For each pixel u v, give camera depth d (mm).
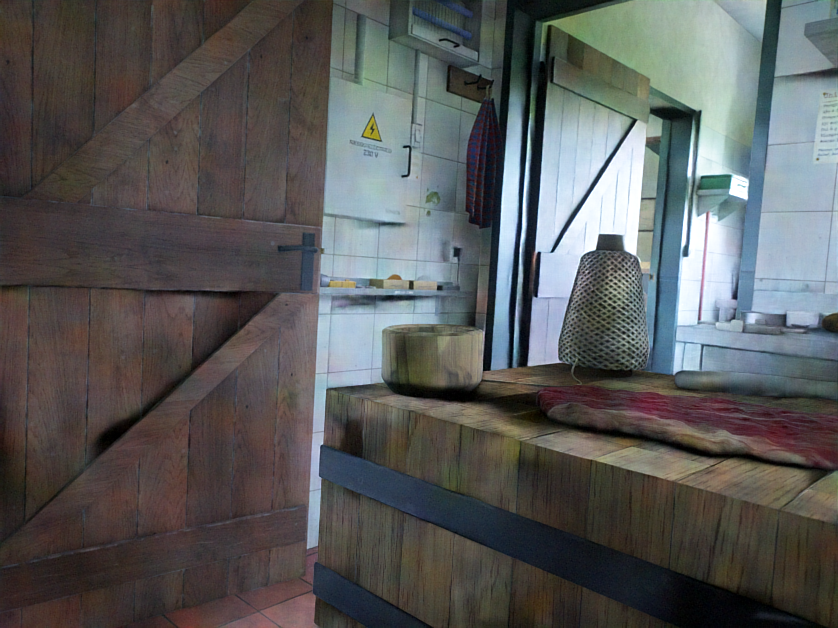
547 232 2948
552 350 3064
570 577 391
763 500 327
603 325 695
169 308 1755
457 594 454
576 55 2987
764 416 483
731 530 330
